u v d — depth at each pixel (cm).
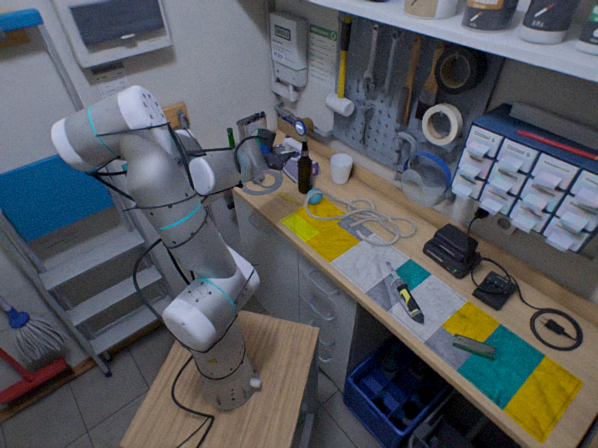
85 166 68.2
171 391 94.9
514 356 99.2
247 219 154.6
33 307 155.6
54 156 121.2
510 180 90.3
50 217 129.5
